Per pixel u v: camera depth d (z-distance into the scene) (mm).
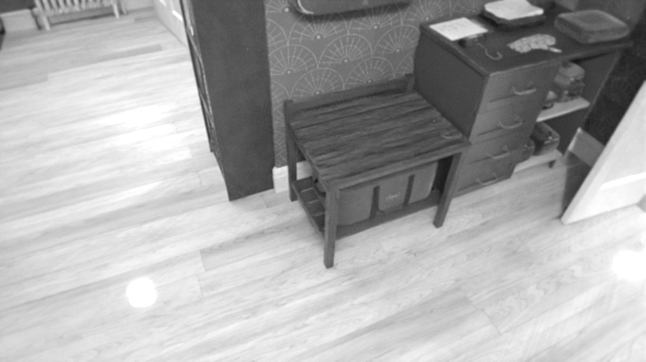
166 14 3388
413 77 1888
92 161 2313
